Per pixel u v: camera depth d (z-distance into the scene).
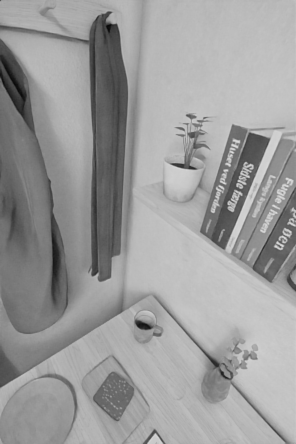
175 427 0.602
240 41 0.411
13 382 0.629
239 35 0.410
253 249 0.346
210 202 0.381
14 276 0.567
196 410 0.641
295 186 0.274
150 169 0.733
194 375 0.717
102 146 0.596
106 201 0.700
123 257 1.073
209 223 0.396
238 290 0.593
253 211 0.325
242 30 0.403
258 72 0.404
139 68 0.636
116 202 0.732
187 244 0.699
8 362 0.910
